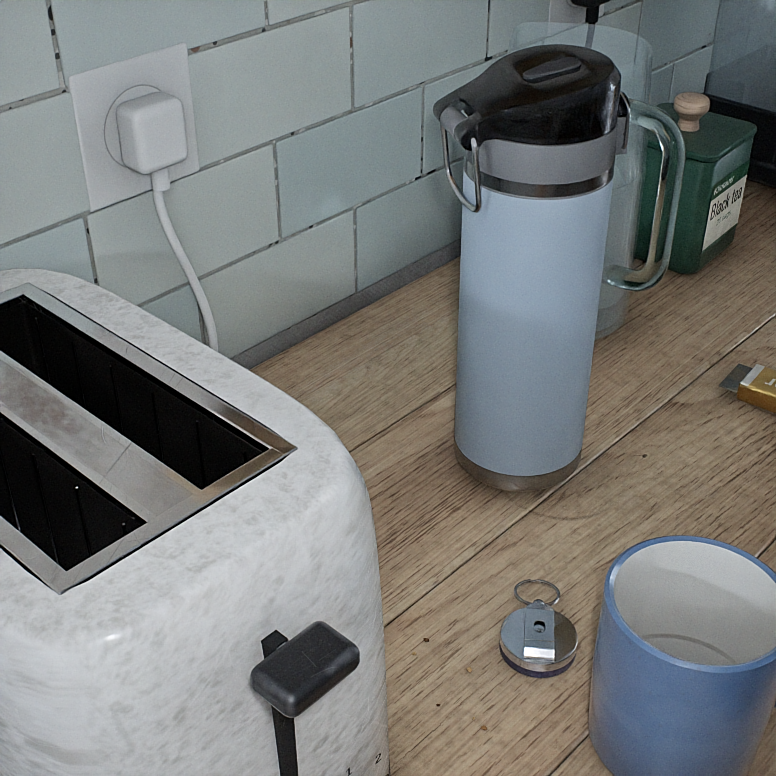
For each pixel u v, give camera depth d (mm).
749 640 525
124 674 347
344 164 810
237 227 756
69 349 502
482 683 569
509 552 647
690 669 456
